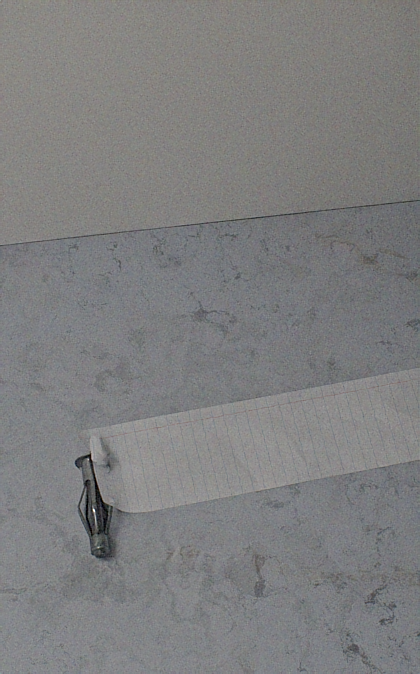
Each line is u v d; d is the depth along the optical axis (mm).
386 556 1251
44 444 1302
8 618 1231
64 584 1244
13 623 1229
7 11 1189
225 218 1401
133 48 1233
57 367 1337
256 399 1318
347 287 1370
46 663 1213
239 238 1396
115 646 1219
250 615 1229
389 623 1224
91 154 1319
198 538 1260
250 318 1356
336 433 1302
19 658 1215
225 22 1222
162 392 1324
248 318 1357
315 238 1394
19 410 1318
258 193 1381
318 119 1317
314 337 1347
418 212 1406
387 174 1380
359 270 1378
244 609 1231
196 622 1227
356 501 1274
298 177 1370
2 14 1191
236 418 1310
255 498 1276
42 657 1215
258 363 1335
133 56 1239
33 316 1361
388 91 1301
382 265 1380
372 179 1383
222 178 1360
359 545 1255
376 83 1292
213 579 1244
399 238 1393
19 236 1389
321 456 1293
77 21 1205
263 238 1395
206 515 1270
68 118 1284
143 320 1357
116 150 1319
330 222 1402
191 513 1271
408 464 1288
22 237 1390
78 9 1196
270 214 1404
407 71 1285
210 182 1363
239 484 1282
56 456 1297
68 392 1325
